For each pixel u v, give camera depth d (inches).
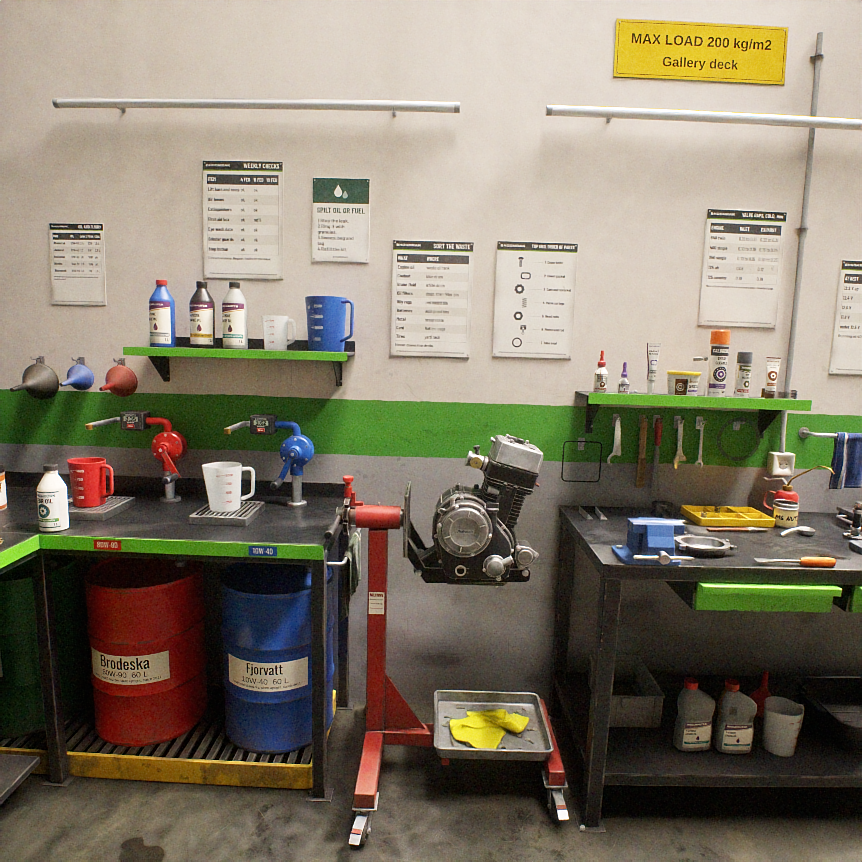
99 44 82.41
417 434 89.75
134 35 82.19
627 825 71.53
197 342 82.82
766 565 66.33
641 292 86.35
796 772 71.02
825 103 82.23
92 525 73.48
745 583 66.10
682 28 81.02
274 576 81.51
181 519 77.32
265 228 85.61
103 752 76.60
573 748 85.81
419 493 91.03
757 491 90.30
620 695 78.93
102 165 84.78
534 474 71.25
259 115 83.56
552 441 89.63
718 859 66.55
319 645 71.50
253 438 90.17
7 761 71.66
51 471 70.19
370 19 81.55
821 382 87.82
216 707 87.58
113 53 82.56
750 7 80.59
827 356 87.27
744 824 71.77
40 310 87.84
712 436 89.19
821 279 85.70
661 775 70.57
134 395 89.48
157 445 84.10
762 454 89.48
